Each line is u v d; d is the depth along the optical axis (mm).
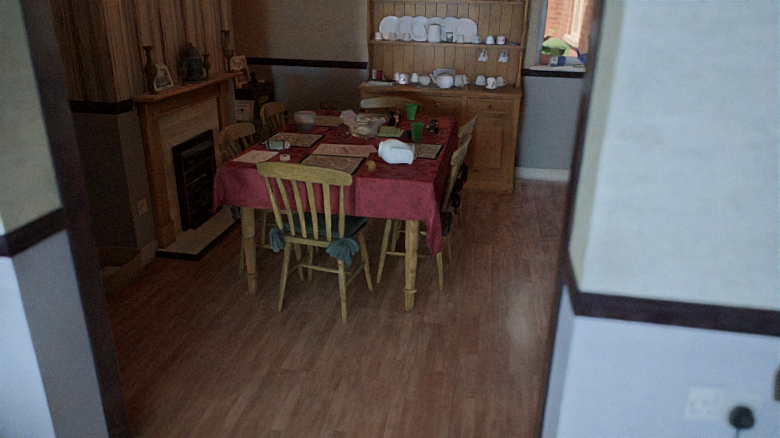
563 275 1354
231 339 2746
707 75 1026
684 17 999
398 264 3543
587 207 1216
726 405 1248
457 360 2626
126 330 2799
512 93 4543
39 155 1517
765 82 1014
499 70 4917
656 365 1250
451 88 4675
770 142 1048
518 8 4715
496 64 4904
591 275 1201
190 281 3281
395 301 3117
